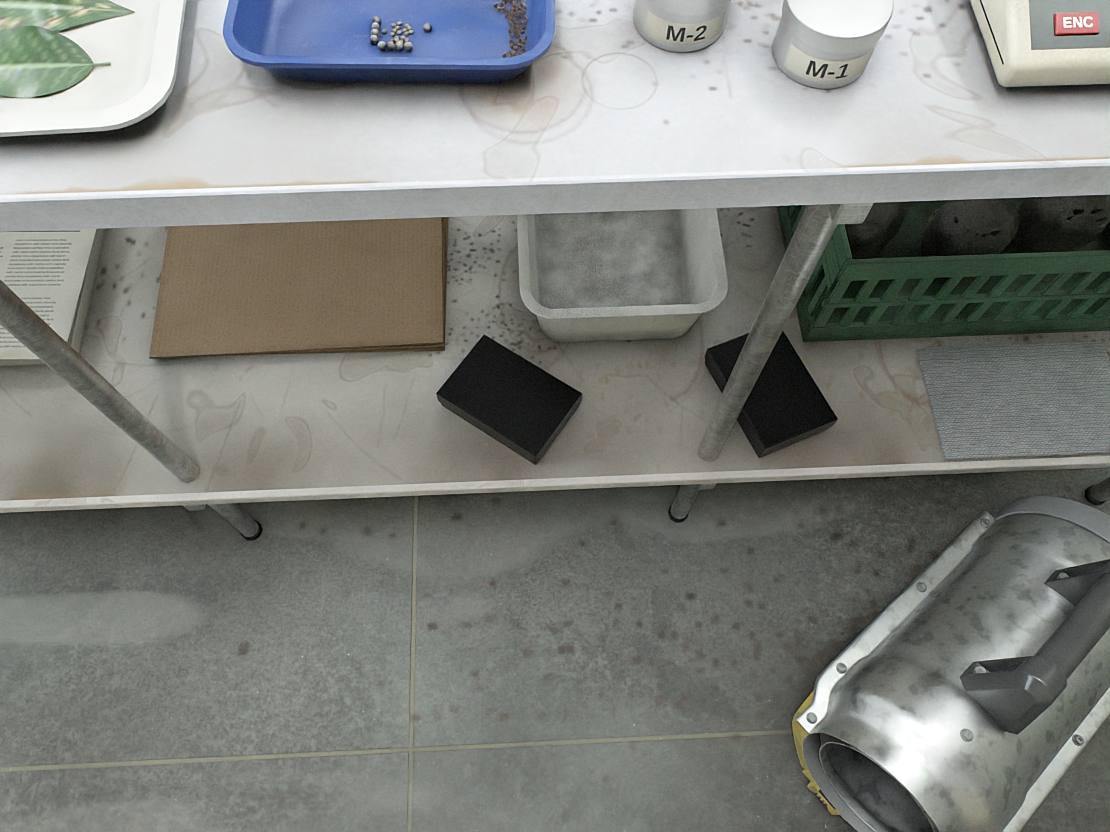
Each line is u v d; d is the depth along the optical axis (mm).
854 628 1339
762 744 1268
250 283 1256
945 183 594
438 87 609
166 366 1211
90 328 1237
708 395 1196
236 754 1259
